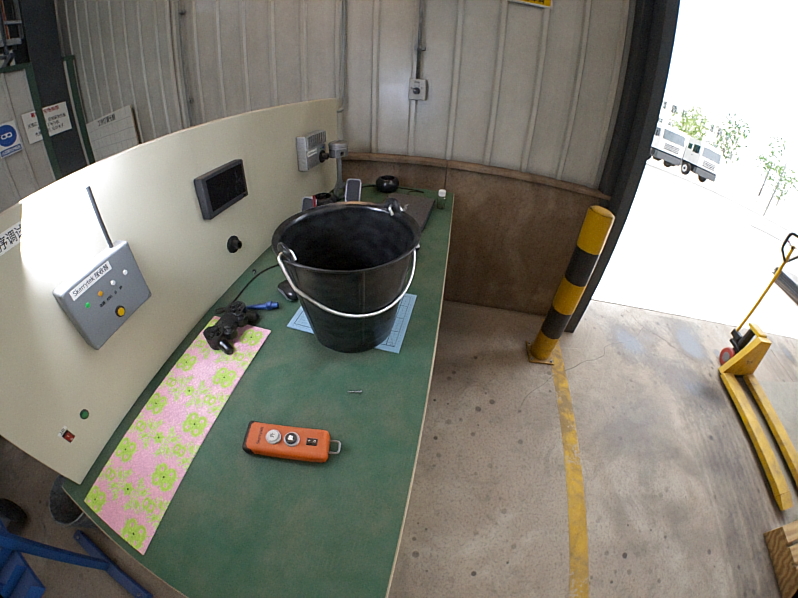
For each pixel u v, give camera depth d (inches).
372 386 24.18
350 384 24.22
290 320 29.88
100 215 14.27
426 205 52.18
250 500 15.55
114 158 14.89
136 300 18.27
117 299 16.34
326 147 53.71
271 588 11.06
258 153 33.90
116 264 15.92
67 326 13.01
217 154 26.69
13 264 8.52
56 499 22.11
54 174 61.01
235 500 15.32
